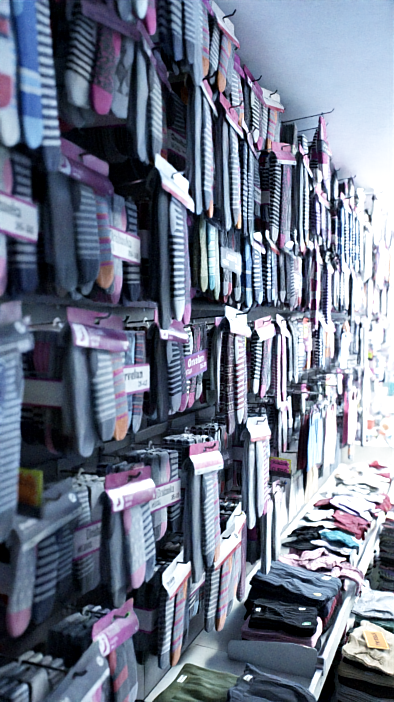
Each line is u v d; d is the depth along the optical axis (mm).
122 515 1308
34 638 1413
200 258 1788
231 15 1810
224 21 1832
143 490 1375
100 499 1278
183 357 1741
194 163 1531
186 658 2191
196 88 1514
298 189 2328
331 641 2224
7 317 942
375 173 3892
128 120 1317
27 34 991
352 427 3986
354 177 3891
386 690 2188
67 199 1193
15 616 1108
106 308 1612
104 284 1314
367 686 2221
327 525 3276
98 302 1519
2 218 1038
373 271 5345
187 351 1850
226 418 1794
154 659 2002
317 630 2193
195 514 1592
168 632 1666
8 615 1102
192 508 1574
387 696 2191
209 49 1732
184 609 1766
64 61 1185
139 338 1509
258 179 2274
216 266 1928
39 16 1034
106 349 1264
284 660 2110
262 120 2322
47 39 1058
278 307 2888
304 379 3568
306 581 2464
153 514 1641
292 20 1899
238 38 2029
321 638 2343
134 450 1711
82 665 1204
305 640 2126
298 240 2358
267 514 2345
